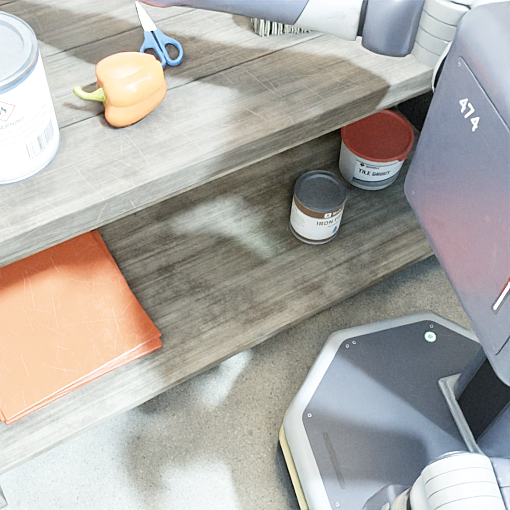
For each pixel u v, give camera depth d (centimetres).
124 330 140.7
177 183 87.2
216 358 141.5
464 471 66.8
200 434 150.2
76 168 84.5
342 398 128.7
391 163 160.6
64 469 144.4
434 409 128.6
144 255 154.2
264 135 89.5
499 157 62.2
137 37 98.3
